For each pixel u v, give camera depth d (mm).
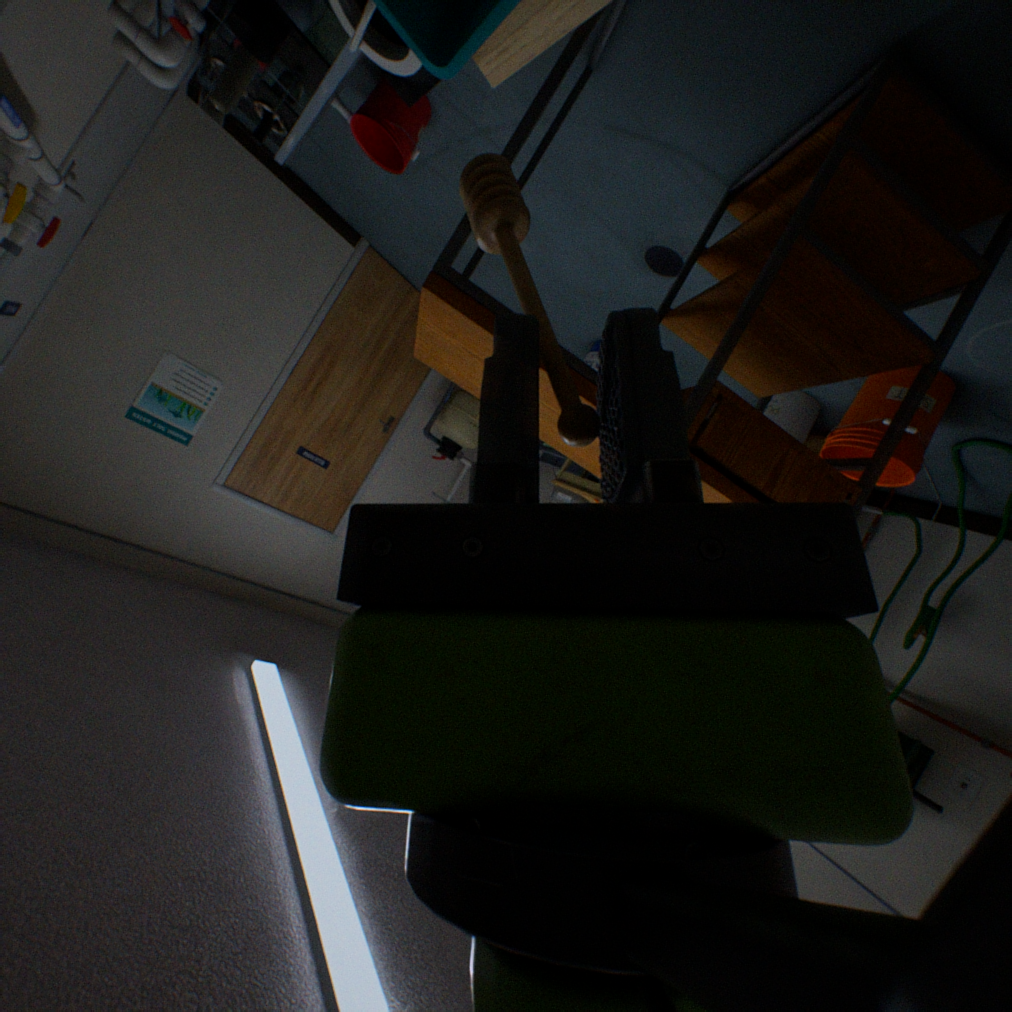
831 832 67
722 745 70
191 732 2045
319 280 3183
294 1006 1320
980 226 1162
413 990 1544
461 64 387
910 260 1067
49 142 1380
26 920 1174
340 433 3575
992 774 1901
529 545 86
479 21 351
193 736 2030
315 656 3344
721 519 84
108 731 1817
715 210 1426
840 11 951
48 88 1201
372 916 1709
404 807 75
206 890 1476
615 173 1613
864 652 74
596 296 2356
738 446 937
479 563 86
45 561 2611
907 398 1026
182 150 2610
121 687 2062
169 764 1831
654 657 76
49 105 1256
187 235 2729
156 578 3119
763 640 75
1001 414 1653
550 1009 67
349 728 77
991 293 1294
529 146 1710
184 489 3103
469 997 1628
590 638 78
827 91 1082
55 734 1682
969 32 882
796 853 2192
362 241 3248
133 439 2871
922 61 952
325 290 3222
